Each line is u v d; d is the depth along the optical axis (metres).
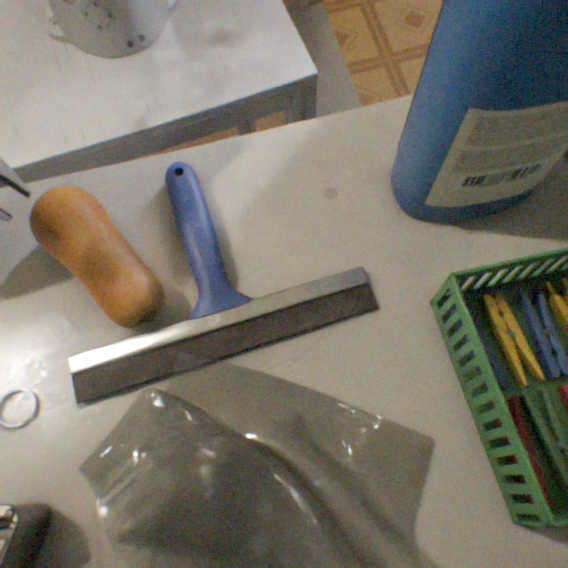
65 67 0.723
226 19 0.750
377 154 0.487
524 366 0.410
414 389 0.408
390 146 0.490
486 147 0.360
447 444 0.393
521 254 0.448
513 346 0.405
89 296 0.442
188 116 0.695
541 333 0.409
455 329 0.422
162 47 0.734
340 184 0.477
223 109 0.707
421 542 0.370
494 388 0.349
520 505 0.354
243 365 0.417
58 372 0.418
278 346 0.423
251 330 0.420
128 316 0.395
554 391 0.403
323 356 0.419
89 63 0.726
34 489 0.388
